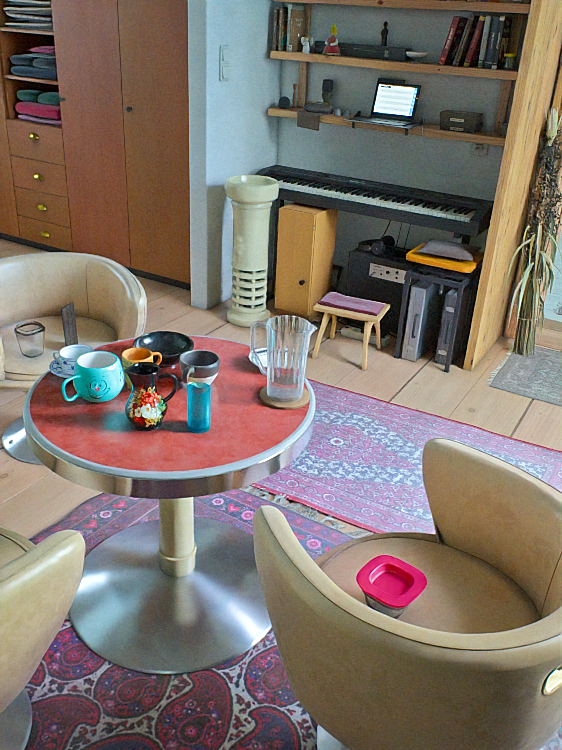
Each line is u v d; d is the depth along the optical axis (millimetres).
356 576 1520
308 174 3999
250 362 2044
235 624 2007
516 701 1211
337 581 1634
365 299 3963
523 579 1643
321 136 4170
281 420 1766
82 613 2036
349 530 2460
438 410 3235
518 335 3774
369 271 3890
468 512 1731
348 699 1274
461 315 3607
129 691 1839
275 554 1382
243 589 2102
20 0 4232
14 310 2823
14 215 4915
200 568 2131
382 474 2755
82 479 1581
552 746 1758
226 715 1792
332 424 3067
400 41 3740
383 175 4064
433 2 3401
